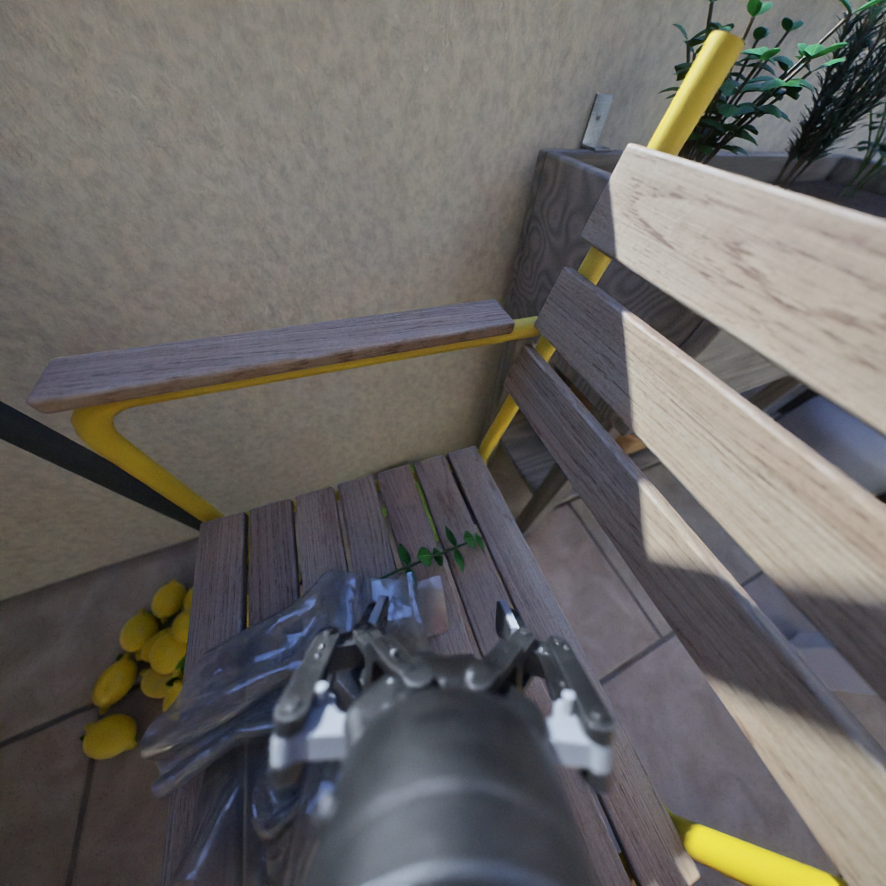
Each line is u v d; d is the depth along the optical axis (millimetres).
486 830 58
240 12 245
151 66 247
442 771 69
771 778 582
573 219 374
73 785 514
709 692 657
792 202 143
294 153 318
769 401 793
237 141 296
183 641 570
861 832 147
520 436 780
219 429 548
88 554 663
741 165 520
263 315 429
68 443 329
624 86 390
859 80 355
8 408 284
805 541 152
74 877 459
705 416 184
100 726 520
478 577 355
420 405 726
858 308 129
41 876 458
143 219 311
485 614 332
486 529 391
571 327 265
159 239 327
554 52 338
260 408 548
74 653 618
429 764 71
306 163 327
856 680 606
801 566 154
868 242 125
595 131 414
